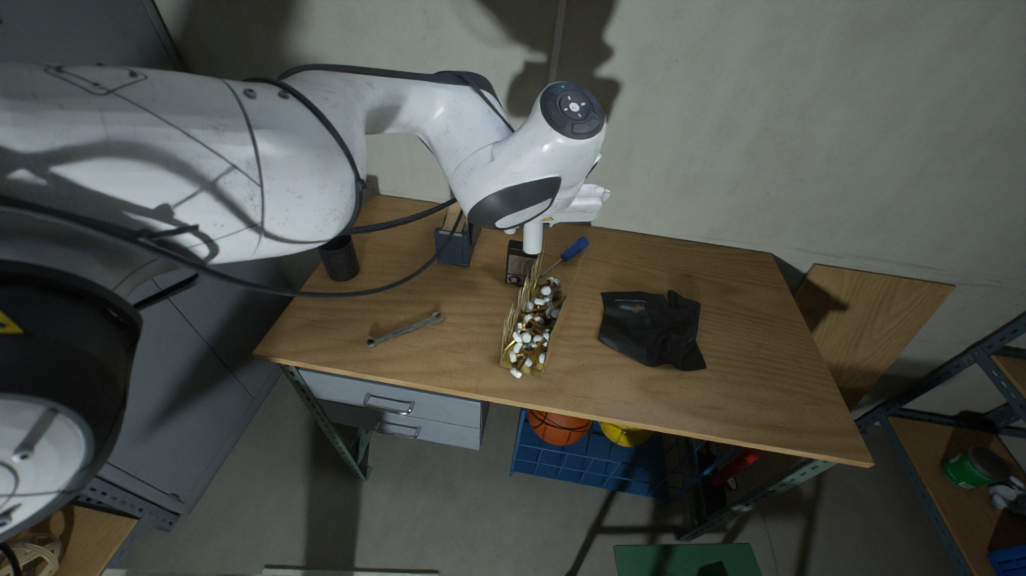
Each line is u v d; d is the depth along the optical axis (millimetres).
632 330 860
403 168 1098
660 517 1320
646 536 1277
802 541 1296
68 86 161
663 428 708
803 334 891
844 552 1280
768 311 935
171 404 1090
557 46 813
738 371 805
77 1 735
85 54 763
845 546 1293
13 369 133
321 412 962
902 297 1110
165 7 887
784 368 819
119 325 175
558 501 1335
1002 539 1170
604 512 1320
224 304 1226
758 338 873
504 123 413
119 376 168
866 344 1206
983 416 1474
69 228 163
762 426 721
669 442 1511
